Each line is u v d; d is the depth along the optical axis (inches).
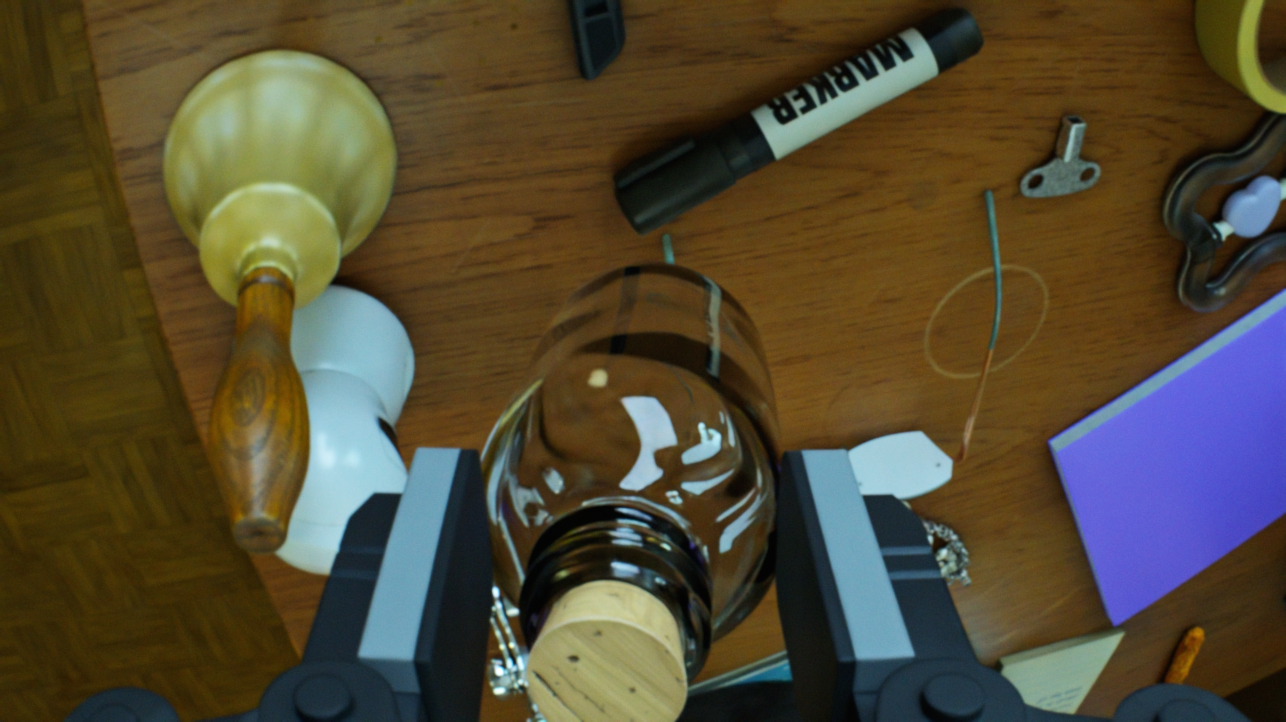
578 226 14.50
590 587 3.84
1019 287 18.98
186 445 45.01
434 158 12.91
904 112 15.68
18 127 32.28
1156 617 30.09
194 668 53.37
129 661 50.68
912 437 19.94
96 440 42.16
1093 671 29.80
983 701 3.18
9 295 35.83
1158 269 20.34
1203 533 27.09
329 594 3.54
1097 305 20.20
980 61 15.68
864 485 18.97
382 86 11.99
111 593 47.44
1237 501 26.86
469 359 14.99
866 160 15.93
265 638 54.58
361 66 11.71
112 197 36.42
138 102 10.44
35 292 36.53
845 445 19.58
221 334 12.81
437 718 3.25
